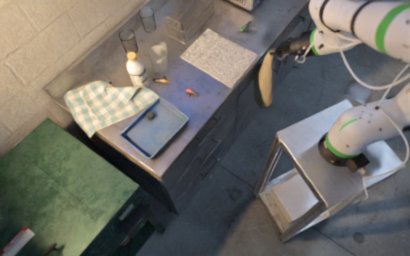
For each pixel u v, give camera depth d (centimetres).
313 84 249.4
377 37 79.7
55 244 108.0
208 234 198.7
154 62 149.0
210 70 145.4
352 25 89.2
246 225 200.6
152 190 177.9
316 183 118.9
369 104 107.0
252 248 194.2
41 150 129.4
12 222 116.3
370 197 206.9
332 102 241.1
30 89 128.0
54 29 122.4
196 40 154.1
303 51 122.6
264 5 164.3
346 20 92.4
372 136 103.2
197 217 203.7
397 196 206.8
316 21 108.8
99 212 116.9
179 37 155.9
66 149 129.2
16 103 126.1
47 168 125.6
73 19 127.0
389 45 76.7
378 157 123.0
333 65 257.4
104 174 123.7
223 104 141.0
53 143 130.7
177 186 157.1
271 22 158.7
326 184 118.6
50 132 133.1
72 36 131.0
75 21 128.3
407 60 74.1
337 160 121.3
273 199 192.7
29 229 114.9
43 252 111.1
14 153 129.1
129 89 137.6
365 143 105.3
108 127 133.3
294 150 125.3
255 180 214.1
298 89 247.6
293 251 192.9
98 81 139.0
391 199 206.0
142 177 162.7
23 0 106.9
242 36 155.0
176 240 197.6
